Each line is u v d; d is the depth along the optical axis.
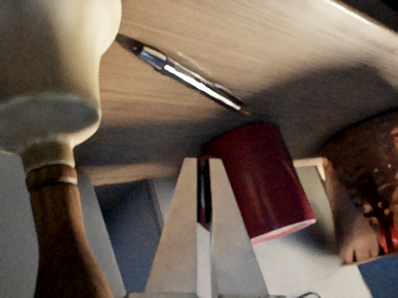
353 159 0.461
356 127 0.467
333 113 0.407
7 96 0.128
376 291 2.527
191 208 0.142
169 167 0.404
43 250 0.127
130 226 0.444
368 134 0.456
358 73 0.331
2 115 0.129
